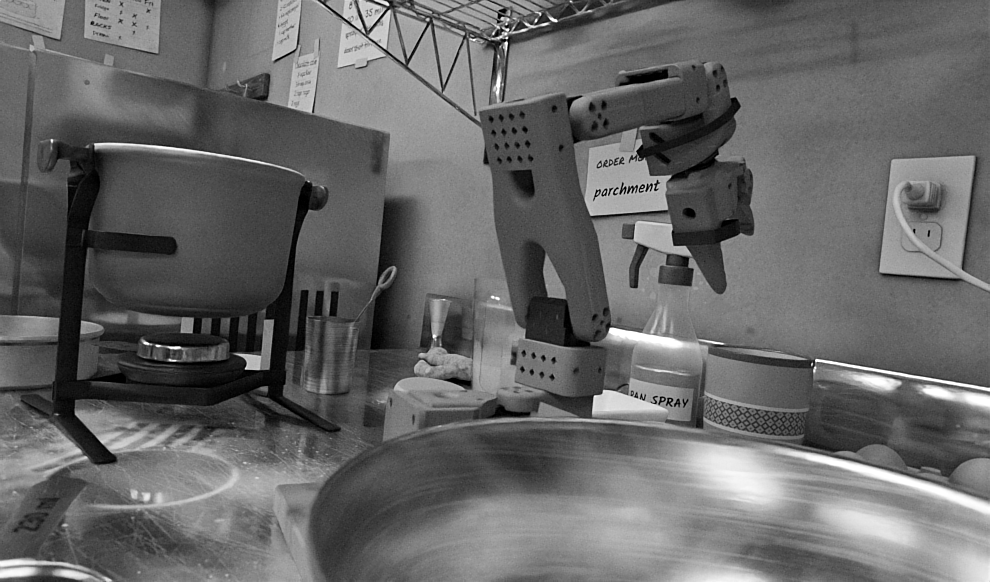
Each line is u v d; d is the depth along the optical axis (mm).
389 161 1363
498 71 1111
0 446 472
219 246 529
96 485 417
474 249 1142
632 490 277
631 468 278
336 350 736
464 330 1080
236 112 1021
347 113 1506
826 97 711
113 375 573
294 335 1116
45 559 322
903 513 239
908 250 638
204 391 555
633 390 667
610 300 914
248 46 1986
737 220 484
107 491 410
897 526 239
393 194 1345
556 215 358
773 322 743
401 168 1328
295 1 1746
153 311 537
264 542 363
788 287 732
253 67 1946
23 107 846
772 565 261
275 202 562
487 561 248
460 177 1182
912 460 593
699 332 811
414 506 222
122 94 917
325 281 1144
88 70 888
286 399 660
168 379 546
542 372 393
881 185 666
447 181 1210
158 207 510
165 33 2162
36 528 244
